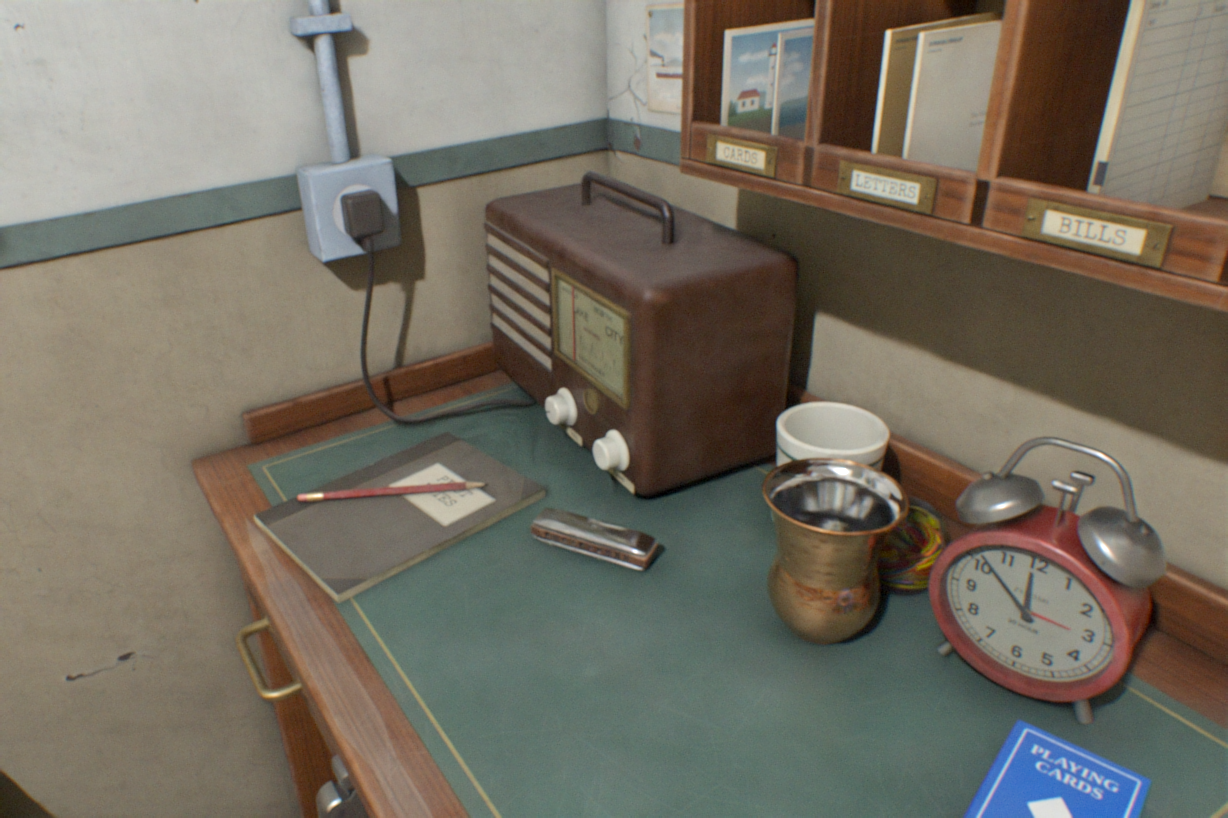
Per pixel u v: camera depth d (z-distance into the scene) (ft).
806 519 2.055
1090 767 1.605
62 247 2.530
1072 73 1.558
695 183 2.968
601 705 1.893
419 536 2.438
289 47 2.646
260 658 3.406
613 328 2.381
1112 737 1.735
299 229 2.864
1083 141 1.650
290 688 2.480
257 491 2.749
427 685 1.978
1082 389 2.029
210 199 2.681
